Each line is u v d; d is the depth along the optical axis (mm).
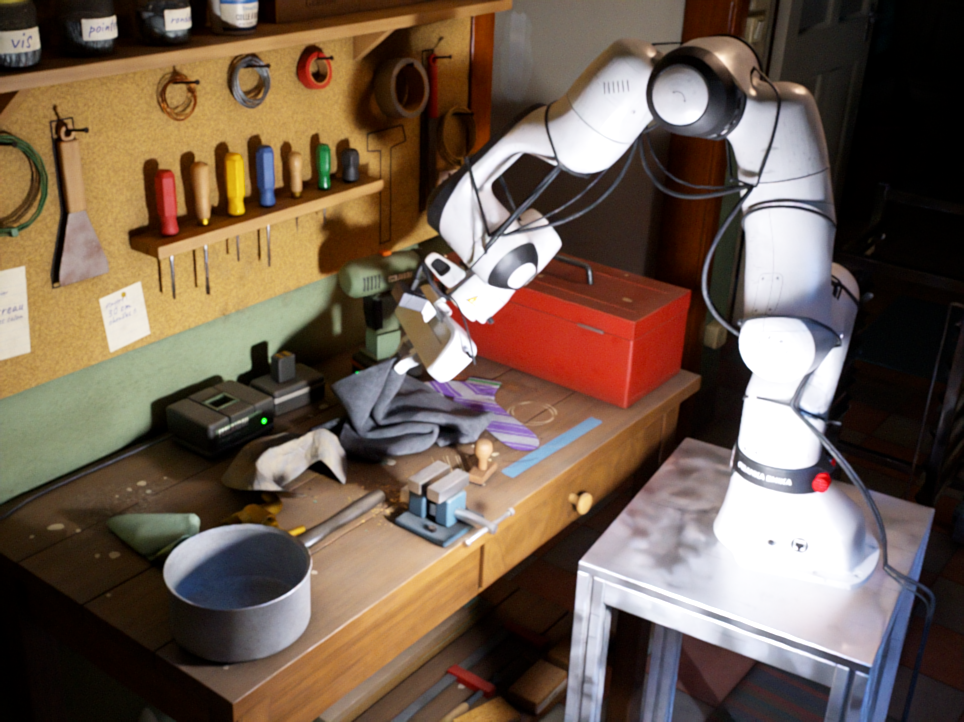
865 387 3888
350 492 1673
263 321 1922
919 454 3490
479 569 1691
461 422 1809
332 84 1869
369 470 1730
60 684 1691
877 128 5287
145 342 1715
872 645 1445
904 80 6921
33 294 1540
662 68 1386
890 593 1544
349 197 1886
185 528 1530
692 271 3255
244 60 1693
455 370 1730
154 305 1708
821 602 1520
